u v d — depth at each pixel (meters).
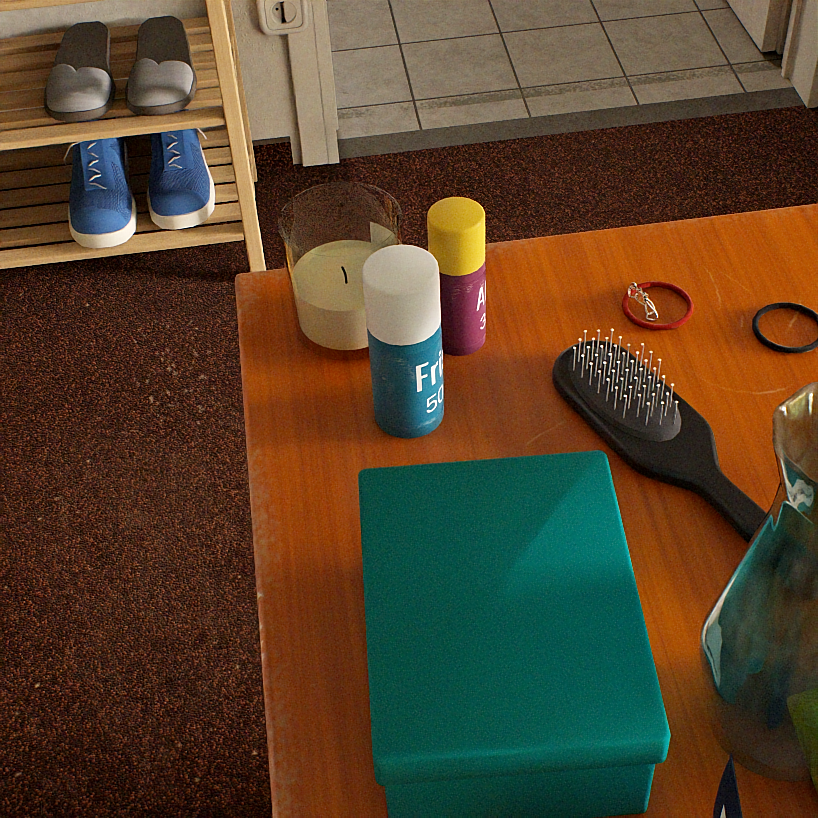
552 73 2.503
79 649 1.652
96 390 1.967
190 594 1.703
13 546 1.770
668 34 2.581
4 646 1.660
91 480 1.845
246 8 2.114
